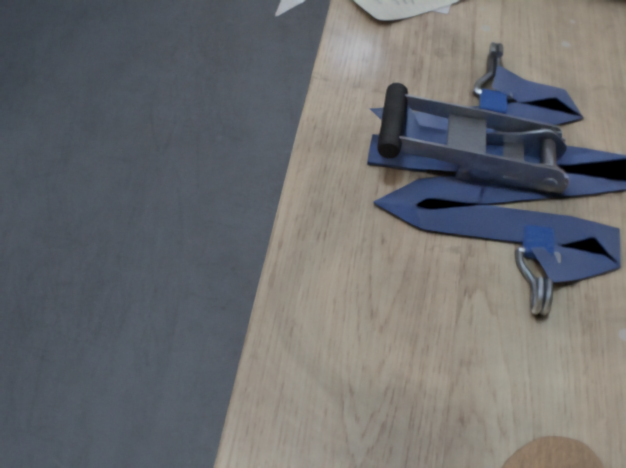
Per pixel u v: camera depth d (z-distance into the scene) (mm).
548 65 792
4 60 2130
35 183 1856
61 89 2056
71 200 1826
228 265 1725
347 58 787
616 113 753
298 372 578
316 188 684
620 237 659
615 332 602
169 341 1608
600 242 652
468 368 582
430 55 794
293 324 602
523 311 613
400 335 598
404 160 700
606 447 543
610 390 571
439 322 606
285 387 570
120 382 1549
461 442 546
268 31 2209
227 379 1560
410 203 672
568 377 578
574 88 772
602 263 638
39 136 1950
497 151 701
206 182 1866
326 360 584
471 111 690
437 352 590
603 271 634
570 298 621
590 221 665
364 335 598
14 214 1798
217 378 1561
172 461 1453
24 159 1902
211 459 1458
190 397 1534
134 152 1920
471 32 820
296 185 685
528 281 626
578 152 714
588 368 583
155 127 1973
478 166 667
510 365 584
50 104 2021
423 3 846
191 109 2013
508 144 701
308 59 2139
